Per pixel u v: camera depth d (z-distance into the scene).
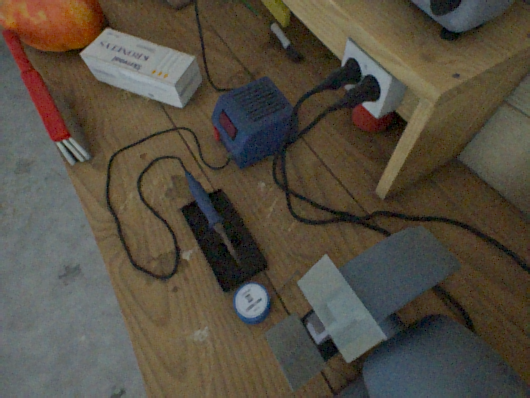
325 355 0.403
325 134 0.660
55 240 1.542
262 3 0.872
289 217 0.569
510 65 0.415
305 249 0.539
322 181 0.604
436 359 0.288
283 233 0.554
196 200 0.527
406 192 0.589
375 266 0.288
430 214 0.567
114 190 0.603
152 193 0.599
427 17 0.435
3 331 1.366
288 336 0.364
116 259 0.539
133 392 1.245
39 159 1.764
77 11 0.723
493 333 0.478
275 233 0.554
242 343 0.472
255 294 0.471
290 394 0.443
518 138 0.517
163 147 0.651
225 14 0.853
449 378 0.279
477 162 0.593
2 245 1.538
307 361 0.353
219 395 0.445
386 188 0.553
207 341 0.475
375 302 0.277
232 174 0.616
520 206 0.569
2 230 1.573
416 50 0.408
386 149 0.637
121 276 0.525
